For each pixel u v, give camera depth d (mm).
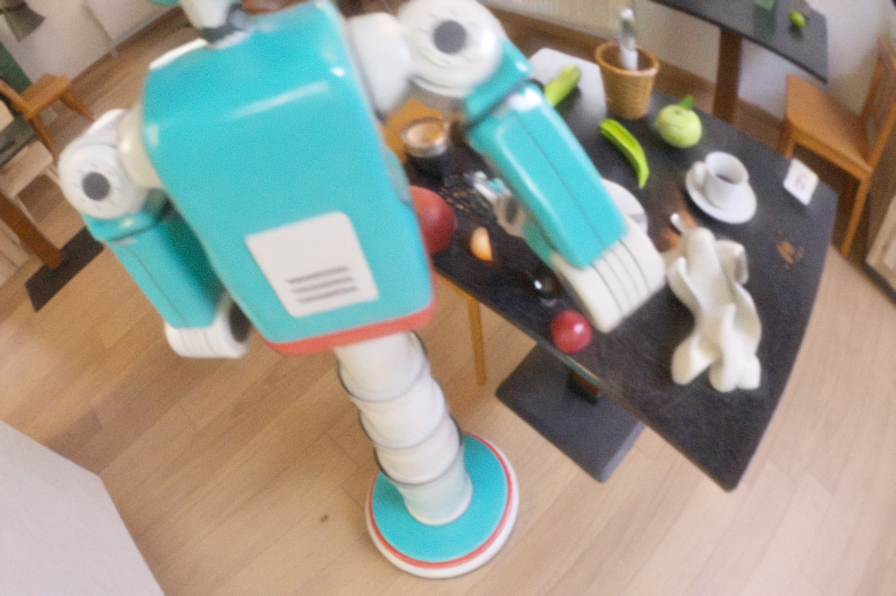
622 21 663
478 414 1394
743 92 1443
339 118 317
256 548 1417
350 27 336
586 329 619
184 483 1628
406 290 446
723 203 608
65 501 1292
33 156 2572
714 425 489
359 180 355
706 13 897
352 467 1455
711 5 908
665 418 529
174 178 356
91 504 1425
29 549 956
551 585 1052
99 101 3883
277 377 1726
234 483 1565
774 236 558
